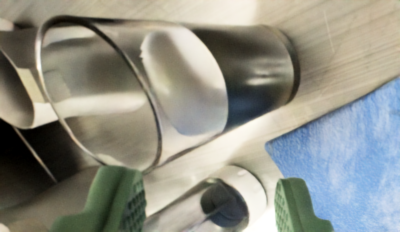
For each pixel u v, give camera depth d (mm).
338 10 207
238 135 286
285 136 261
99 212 83
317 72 233
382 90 215
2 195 504
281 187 116
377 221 269
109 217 84
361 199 264
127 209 90
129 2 254
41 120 234
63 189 339
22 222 292
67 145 379
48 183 438
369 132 232
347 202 271
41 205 319
